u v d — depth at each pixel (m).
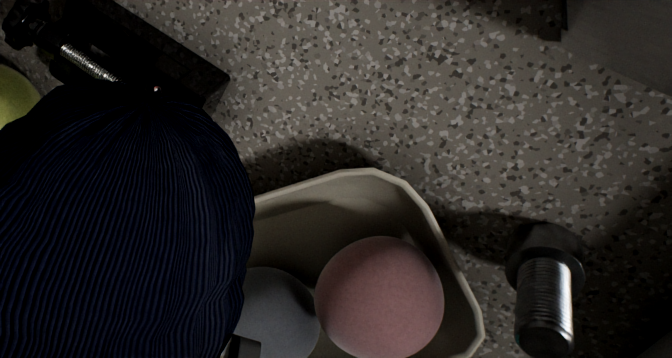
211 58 0.319
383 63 0.276
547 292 0.240
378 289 0.268
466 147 0.275
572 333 0.225
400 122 0.284
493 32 0.248
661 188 0.244
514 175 0.270
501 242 0.286
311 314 0.320
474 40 0.253
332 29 0.280
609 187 0.253
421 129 0.281
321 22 0.282
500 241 0.286
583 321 0.284
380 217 0.306
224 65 0.317
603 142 0.247
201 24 0.313
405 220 0.299
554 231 0.265
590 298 0.278
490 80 0.257
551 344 0.227
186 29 0.319
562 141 0.254
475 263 0.298
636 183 0.247
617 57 0.198
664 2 0.168
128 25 0.318
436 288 0.275
